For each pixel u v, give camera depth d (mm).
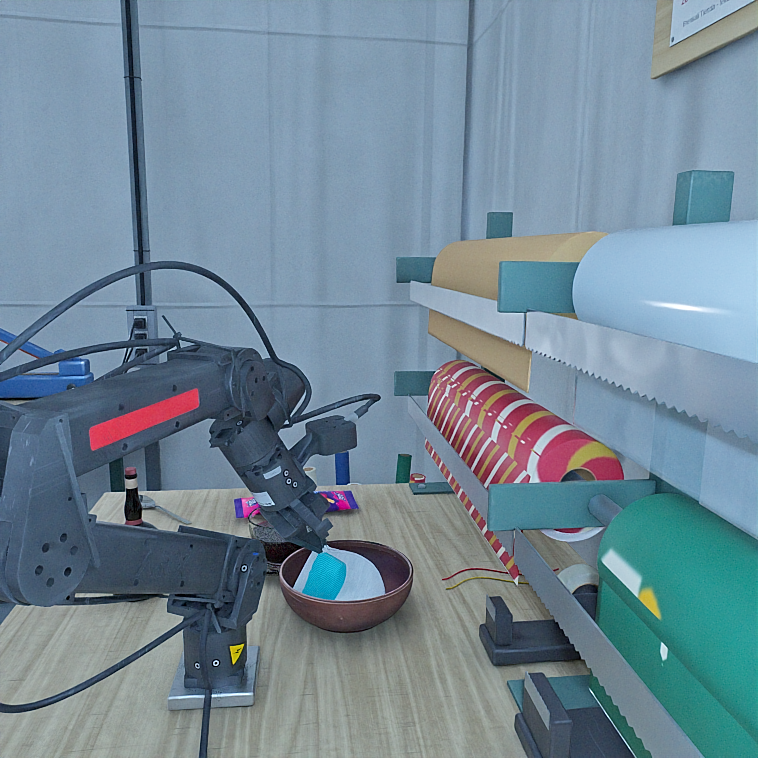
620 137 1089
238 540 635
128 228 1922
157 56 1848
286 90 1905
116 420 475
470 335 855
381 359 2089
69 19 1802
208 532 632
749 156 774
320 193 1971
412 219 2021
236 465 669
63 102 1837
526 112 1509
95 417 454
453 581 883
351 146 1958
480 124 1897
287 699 645
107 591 482
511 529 609
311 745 585
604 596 504
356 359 2078
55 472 406
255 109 1904
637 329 457
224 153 1916
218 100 1888
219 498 1167
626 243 493
